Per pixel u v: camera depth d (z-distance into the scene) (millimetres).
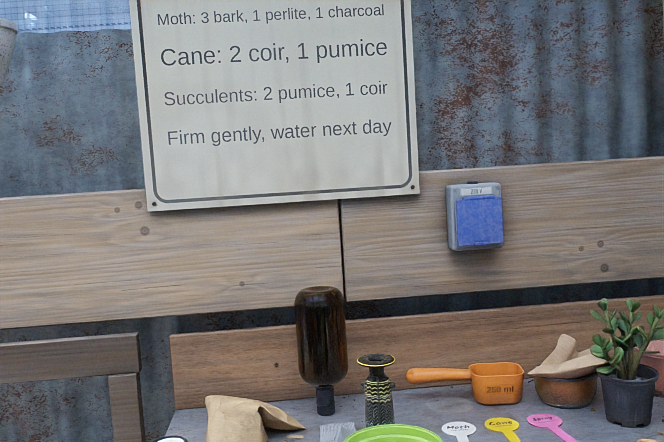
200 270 1196
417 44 1295
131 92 1267
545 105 1339
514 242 1242
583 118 1347
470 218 1171
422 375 1138
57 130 1263
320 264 1214
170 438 535
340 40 1164
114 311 1190
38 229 1165
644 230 1261
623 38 1341
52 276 1175
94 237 1175
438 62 1314
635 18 1329
